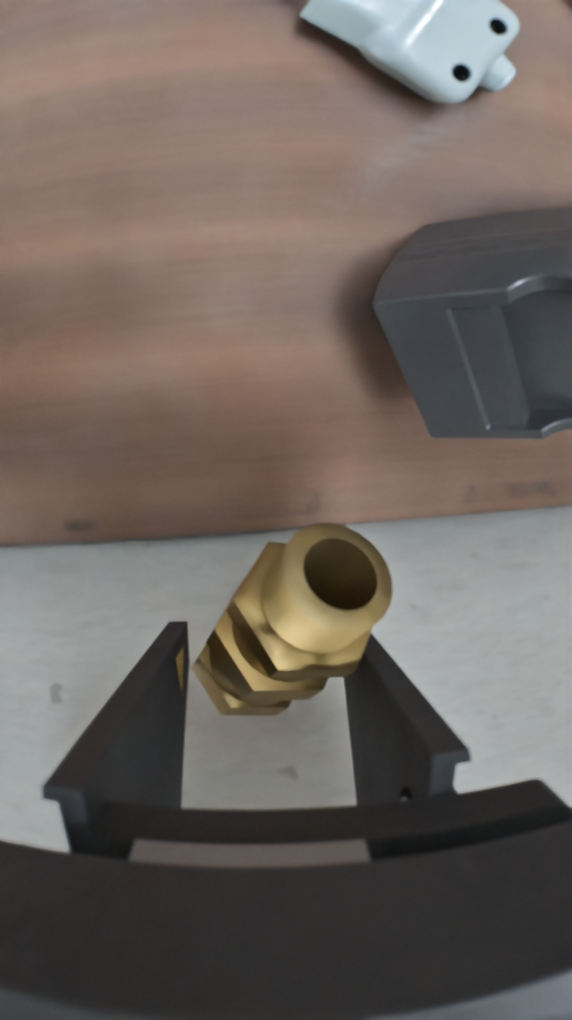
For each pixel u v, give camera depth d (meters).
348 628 0.082
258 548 0.217
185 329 0.155
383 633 0.185
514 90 0.109
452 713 0.159
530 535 0.220
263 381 0.170
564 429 0.123
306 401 0.177
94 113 0.108
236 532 0.214
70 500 0.194
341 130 0.119
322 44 0.101
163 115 0.112
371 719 0.087
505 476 0.207
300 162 0.125
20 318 0.145
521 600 0.193
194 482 0.194
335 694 0.167
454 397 0.129
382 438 0.189
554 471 0.209
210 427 0.180
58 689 0.165
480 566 0.207
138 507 0.199
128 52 0.097
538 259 0.098
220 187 0.128
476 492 0.212
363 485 0.203
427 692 0.166
